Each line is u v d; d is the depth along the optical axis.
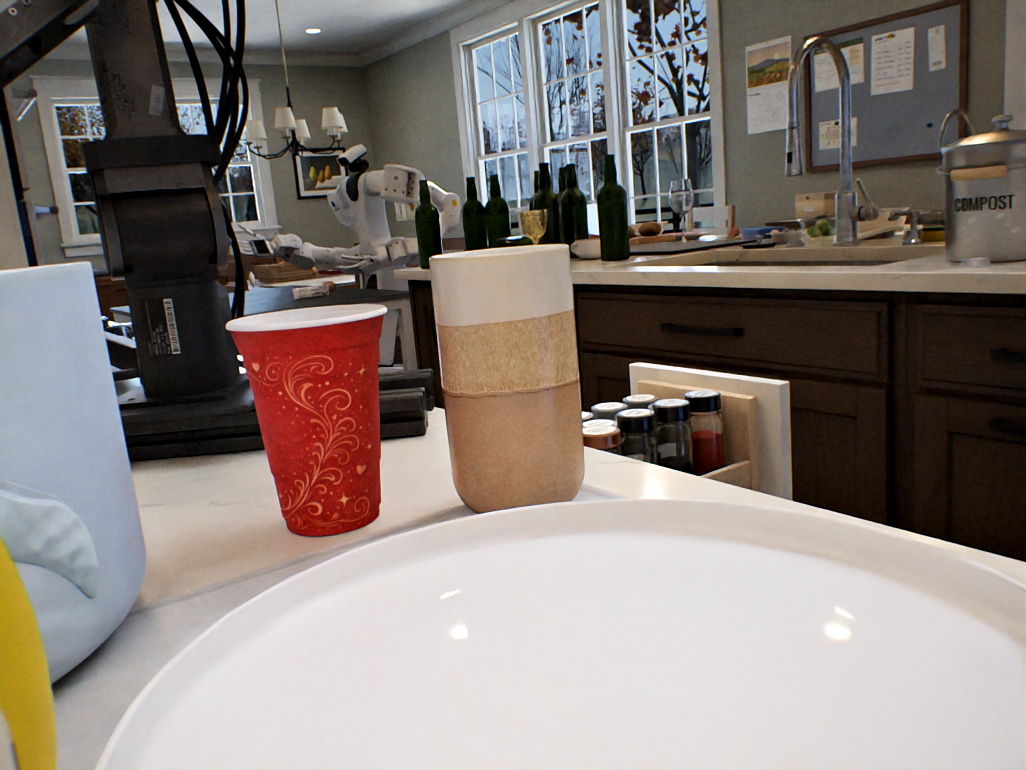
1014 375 1.297
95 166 0.597
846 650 0.260
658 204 5.628
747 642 0.270
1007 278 1.250
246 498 0.498
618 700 0.244
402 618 0.307
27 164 6.866
